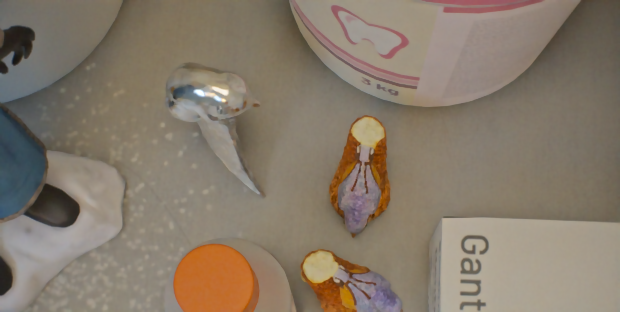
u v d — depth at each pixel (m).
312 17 0.510
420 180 0.564
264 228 0.559
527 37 0.470
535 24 0.451
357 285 0.497
